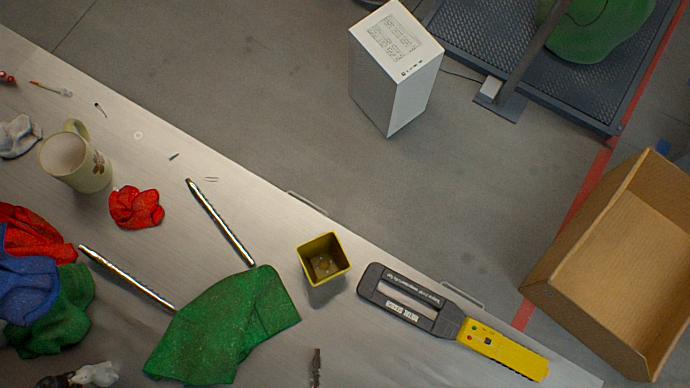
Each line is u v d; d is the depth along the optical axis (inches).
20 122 46.51
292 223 44.39
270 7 89.02
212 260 43.51
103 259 41.80
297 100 84.49
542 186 80.96
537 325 75.41
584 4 70.38
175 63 86.08
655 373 68.41
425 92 76.08
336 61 86.40
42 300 38.57
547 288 67.11
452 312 41.68
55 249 42.34
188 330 41.08
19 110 46.95
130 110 47.02
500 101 82.43
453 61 86.56
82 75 47.91
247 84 85.17
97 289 42.81
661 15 86.81
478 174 81.39
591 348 73.71
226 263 43.45
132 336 41.85
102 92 47.47
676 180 71.49
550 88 83.12
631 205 80.06
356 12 88.88
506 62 84.29
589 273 77.27
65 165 44.59
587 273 77.27
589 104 82.44
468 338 40.73
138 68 85.79
